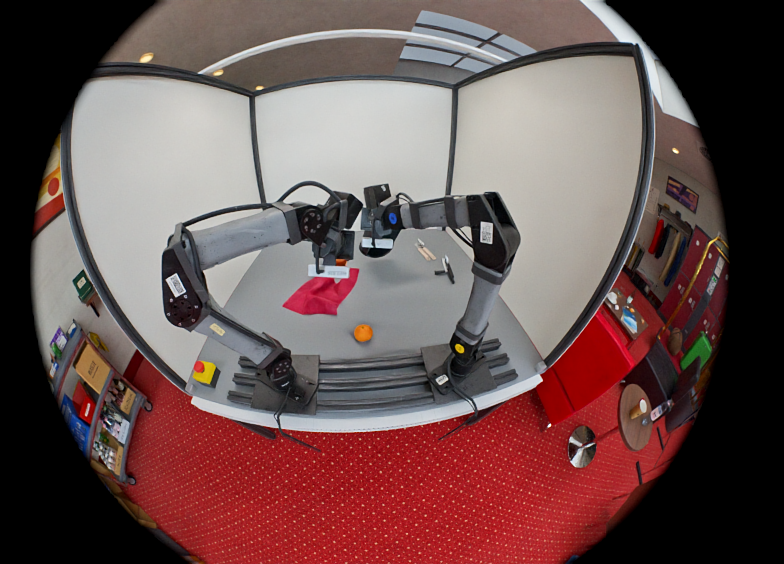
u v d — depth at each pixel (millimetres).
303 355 539
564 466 448
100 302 493
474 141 842
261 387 435
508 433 793
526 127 481
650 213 1303
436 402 425
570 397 610
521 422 829
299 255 1090
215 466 517
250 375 464
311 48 1363
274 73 1844
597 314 569
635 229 182
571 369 662
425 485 621
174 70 166
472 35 1687
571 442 559
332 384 480
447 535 327
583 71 146
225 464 559
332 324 691
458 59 2867
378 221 526
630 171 164
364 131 991
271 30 770
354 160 1086
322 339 635
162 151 304
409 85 839
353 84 815
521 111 472
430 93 871
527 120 463
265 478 573
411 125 989
